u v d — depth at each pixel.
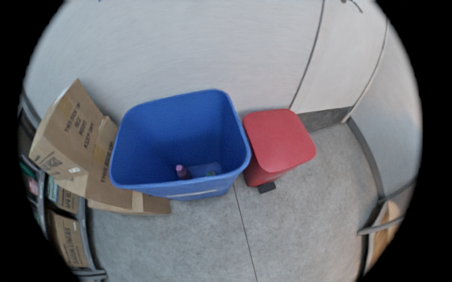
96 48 0.188
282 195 0.651
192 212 0.616
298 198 0.625
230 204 0.643
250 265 0.411
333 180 0.651
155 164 0.509
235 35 0.292
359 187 0.552
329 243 0.378
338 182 0.633
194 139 0.572
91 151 0.231
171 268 0.388
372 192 0.465
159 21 0.214
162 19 0.212
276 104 0.569
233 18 0.247
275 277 0.327
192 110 0.441
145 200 0.406
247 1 0.204
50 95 0.158
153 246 0.466
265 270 0.375
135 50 0.255
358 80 0.482
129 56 0.262
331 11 0.165
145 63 0.299
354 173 0.640
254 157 0.415
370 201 0.424
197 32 0.268
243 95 0.490
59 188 0.263
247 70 0.399
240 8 0.223
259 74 0.419
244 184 0.710
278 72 0.420
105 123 0.307
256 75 0.421
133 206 0.366
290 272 0.327
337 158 0.750
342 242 0.334
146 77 0.337
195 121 0.486
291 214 0.573
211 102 0.430
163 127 0.473
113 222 0.506
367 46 0.234
